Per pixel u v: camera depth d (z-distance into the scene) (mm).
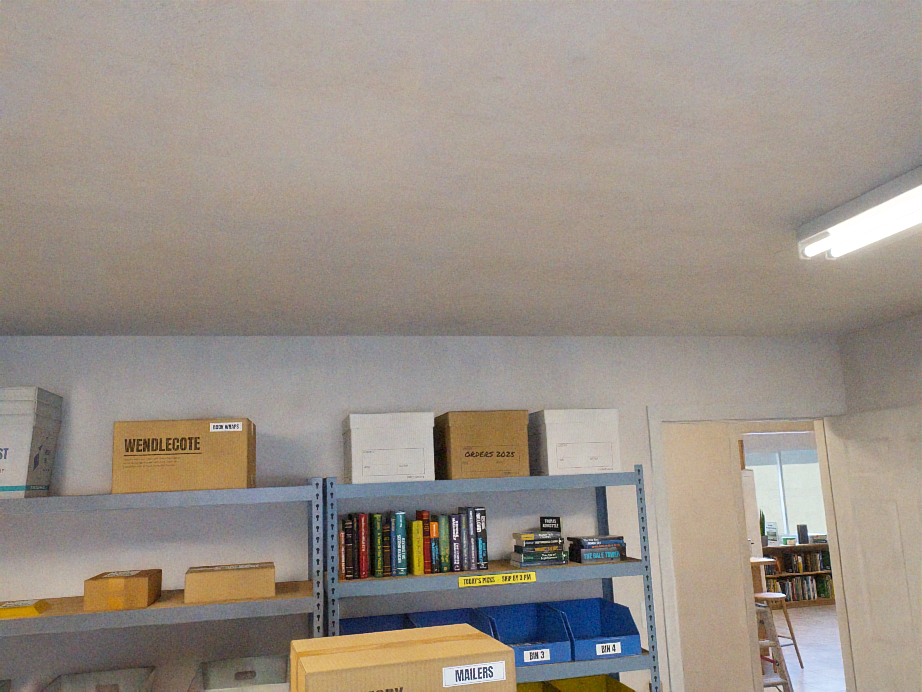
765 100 1369
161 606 2623
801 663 6942
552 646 2941
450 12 1071
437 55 1179
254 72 1205
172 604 2658
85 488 3057
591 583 3441
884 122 1478
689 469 5291
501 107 1353
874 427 3518
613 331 3562
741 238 2192
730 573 5221
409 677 1271
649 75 1265
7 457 2641
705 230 2104
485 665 1310
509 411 3054
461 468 2977
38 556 2978
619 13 1090
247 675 3066
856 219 1918
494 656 1318
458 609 3257
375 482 2896
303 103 1309
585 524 3483
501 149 1527
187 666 3024
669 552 3537
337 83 1249
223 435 2779
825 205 1941
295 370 3321
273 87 1253
